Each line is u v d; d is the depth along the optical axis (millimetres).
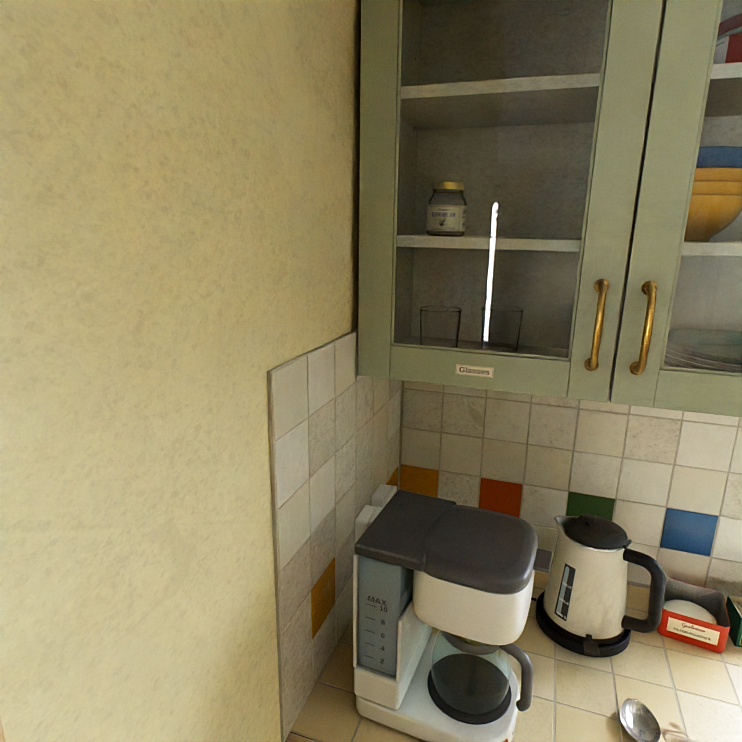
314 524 842
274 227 648
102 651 449
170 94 459
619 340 788
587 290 786
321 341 815
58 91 359
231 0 525
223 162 539
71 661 419
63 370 385
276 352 684
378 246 875
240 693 684
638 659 990
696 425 1077
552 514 1224
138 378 457
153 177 450
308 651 872
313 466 815
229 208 557
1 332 339
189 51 476
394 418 1234
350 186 863
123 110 413
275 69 614
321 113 737
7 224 336
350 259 895
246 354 616
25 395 359
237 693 676
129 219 430
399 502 900
